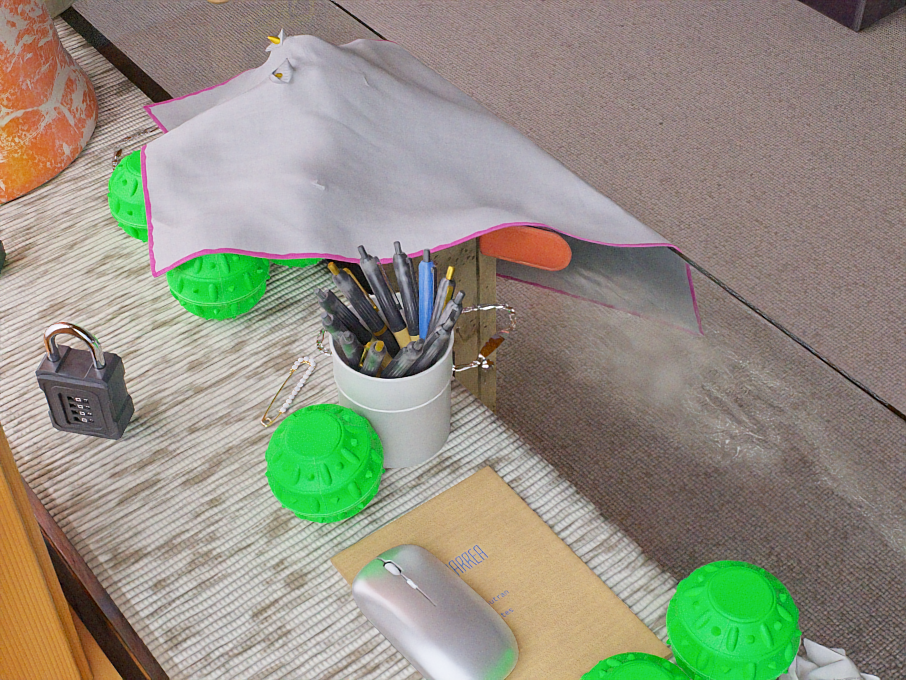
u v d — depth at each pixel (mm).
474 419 941
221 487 900
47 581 769
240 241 975
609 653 806
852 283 2153
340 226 1012
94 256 1062
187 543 869
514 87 2533
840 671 780
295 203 1000
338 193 1026
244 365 979
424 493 896
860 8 2596
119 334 1002
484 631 790
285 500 849
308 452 832
